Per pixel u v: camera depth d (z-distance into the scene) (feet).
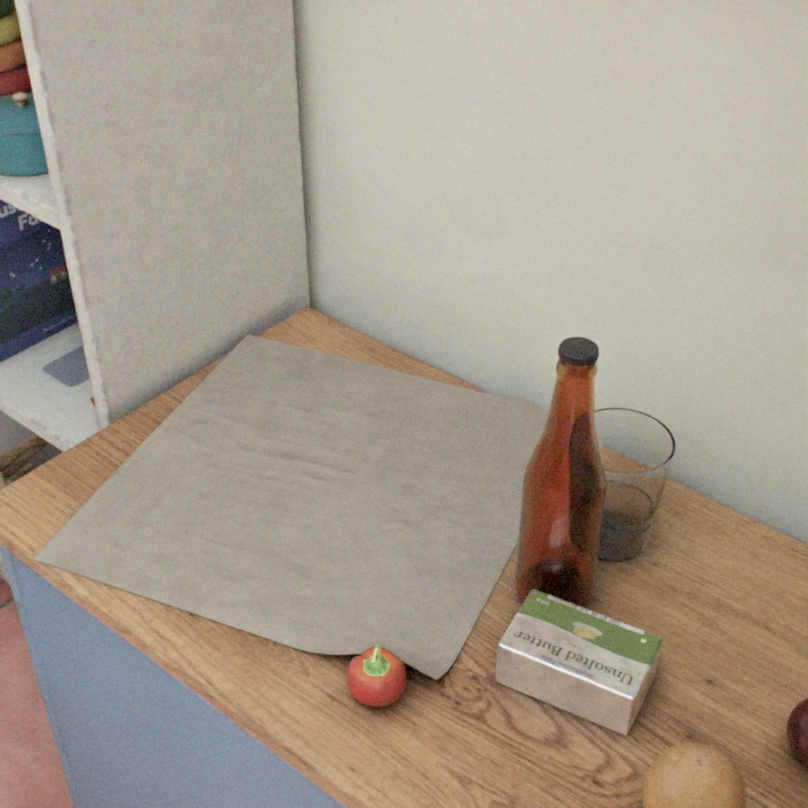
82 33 2.950
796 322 2.959
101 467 3.340
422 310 3.855
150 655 2.834
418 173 3.574
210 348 3.790
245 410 3.547
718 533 3.125
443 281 3.725
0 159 3.320
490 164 3.371
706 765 2.251
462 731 2.615
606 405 3.518
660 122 2.944
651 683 2.711
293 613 2.891
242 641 2.824
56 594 3.189
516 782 2.510
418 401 3.581
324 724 2.630
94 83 3.038
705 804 2.225
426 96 3.408
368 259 3.911
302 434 3.454
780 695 2.696
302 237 3.934
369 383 3.658
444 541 3.094
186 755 3.120
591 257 3.290
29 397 4.041
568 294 3.410
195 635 2.839
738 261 2.986
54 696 3.618
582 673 2.581
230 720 2.824
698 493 3.253
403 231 3.737
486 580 2.981
